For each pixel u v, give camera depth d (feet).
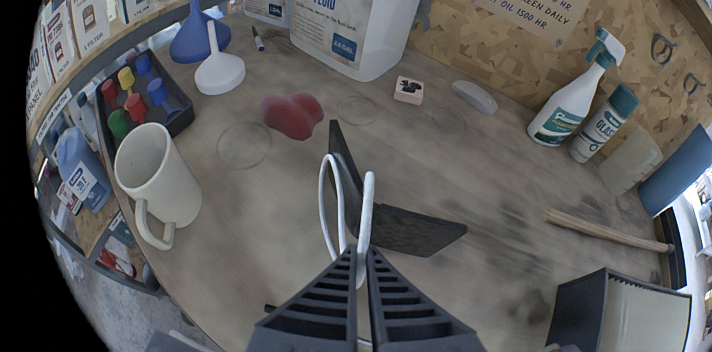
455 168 1.140
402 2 1.180
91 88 0.757
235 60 1.100
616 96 1.187
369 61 1.297
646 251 0.948
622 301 0.463
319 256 0.673
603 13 1.166
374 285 0.241
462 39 1.731
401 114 1.316
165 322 0.933
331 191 0.871
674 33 0.900
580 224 0.954
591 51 1.065
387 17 1.148
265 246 0.626
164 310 1.085
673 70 1.026
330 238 0.734
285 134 0.983
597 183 1.367
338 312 0.182
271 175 0.828
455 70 1.881
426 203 0.955
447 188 1.040
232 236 0.598
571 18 1.294
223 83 0.999
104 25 0.511
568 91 1.252
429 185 1.026
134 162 0.405
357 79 1.387
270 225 0.688
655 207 1.195
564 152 1.517
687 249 4.230
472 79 1.857
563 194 1.200
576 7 1.238
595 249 0.933
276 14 1.552
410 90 1.367
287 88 1.201
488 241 0.884
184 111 0.742
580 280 0.648
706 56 0.757
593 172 1.450
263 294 0.504
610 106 1.226
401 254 0.764
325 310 0.179
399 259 0.748
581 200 1.199
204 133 0.825
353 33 1.199
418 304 0.208
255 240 0.626
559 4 1.284
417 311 0.198
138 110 0.647
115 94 0.626
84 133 0.666
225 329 0.347
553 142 1.460
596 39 1.283
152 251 0.376
